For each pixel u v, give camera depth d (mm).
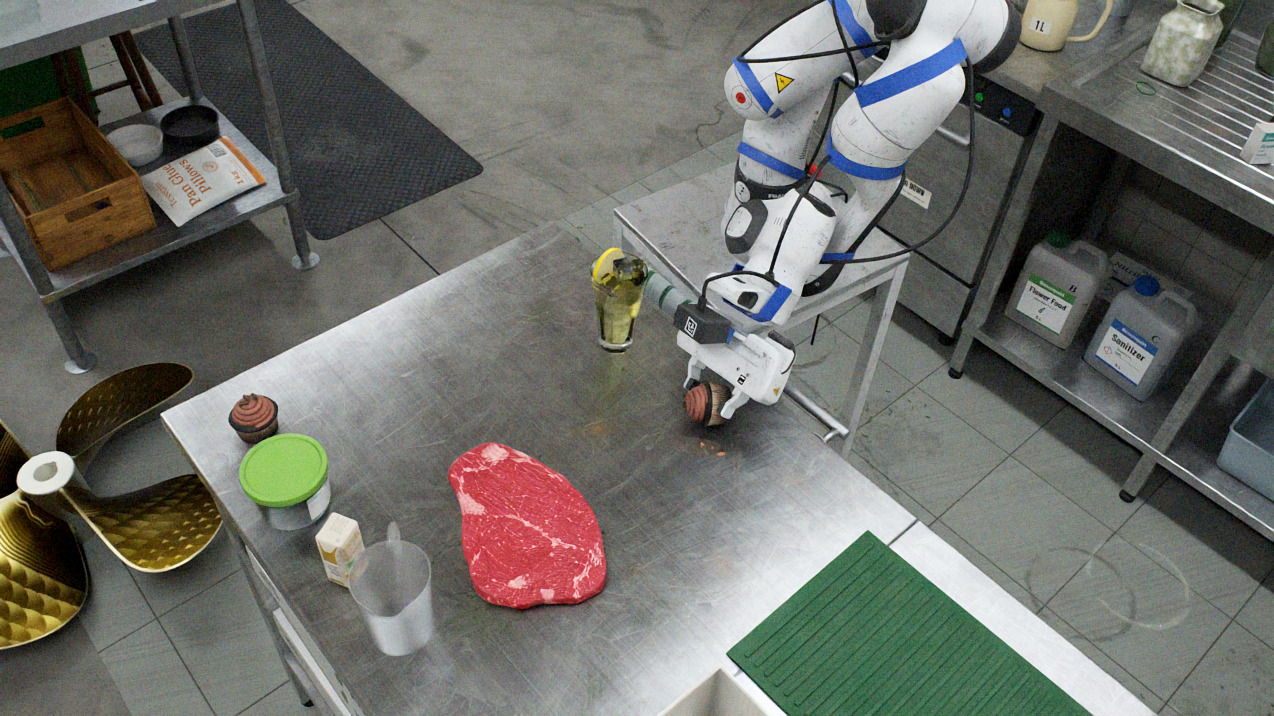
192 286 2888
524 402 1490
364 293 2901
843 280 1756
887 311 1900
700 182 1931
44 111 2744
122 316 2792
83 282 2516
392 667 1196
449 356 1547
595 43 3926
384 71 3719
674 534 1344
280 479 1285
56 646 2115
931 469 2556
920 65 1251
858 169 1348
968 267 2583
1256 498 2286
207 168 2738
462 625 1238
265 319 2811
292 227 2872
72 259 2548
